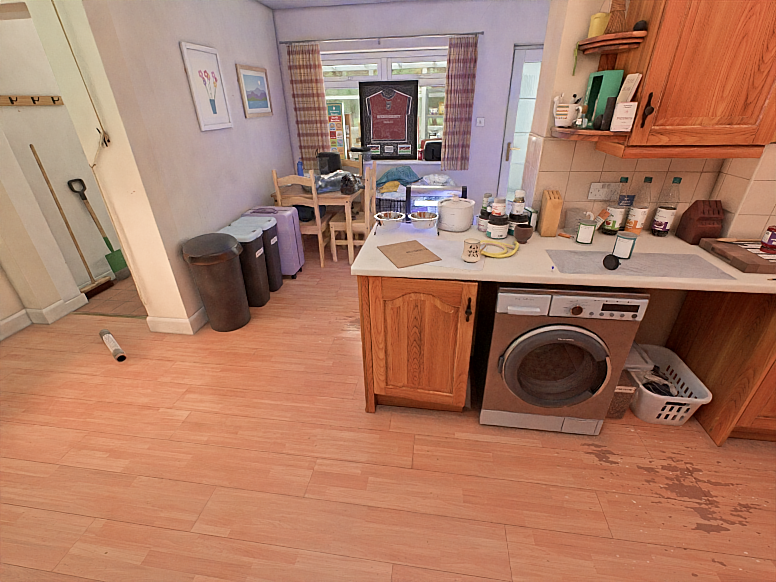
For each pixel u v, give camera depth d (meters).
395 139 4.338
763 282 1.366
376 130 4.328
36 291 2.799
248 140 3.460
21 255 2.686
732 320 1.711
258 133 3.641
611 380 1.650
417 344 1.715
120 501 1.585
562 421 1.808
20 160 2.787
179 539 1.441
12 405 2.112
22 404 2.118
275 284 3.287
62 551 1.411
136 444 1.850
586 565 1.331
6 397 2.172
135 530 1.475
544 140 1.778
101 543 1.434
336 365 2.370
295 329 2.756
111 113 2.033
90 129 2.095
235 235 2.754
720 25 1.246
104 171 2.208
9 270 2.703
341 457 1.757
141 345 2.614
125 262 3.637
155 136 2.289
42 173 2.846
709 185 1.766
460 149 4.056
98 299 3.255
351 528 1.464
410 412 2.000
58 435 1.912
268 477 1.671
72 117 2.077
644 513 1.492
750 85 1.310
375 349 1.784
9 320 2.752
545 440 1.819
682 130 1.403
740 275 1.422
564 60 1.623
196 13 2.665
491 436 1.847
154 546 1.420
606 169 1.798
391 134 4.322
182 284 2.597
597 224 1.856
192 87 2.631
